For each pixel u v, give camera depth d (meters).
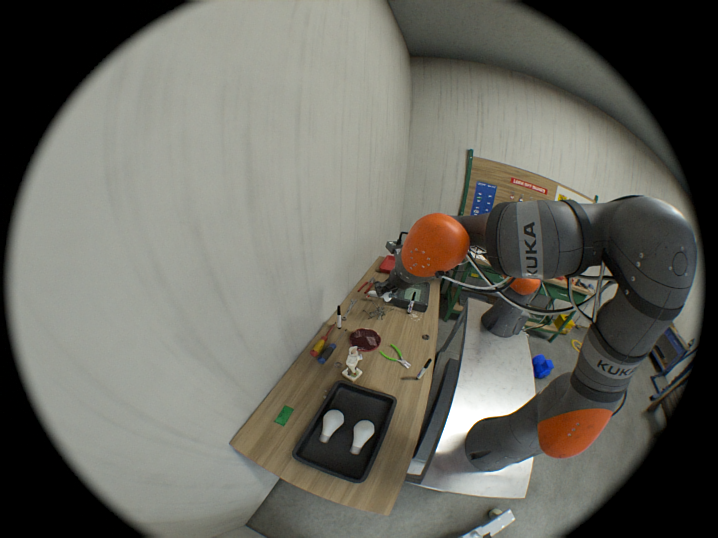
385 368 0.619
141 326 0.163
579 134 0.635
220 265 0.296
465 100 1.106
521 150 1.181
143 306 0.166
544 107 0.700
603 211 0.106
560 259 0.153
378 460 0.333
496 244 0.230
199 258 0.251
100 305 0.100
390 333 0.774
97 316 0.095
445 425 0.480
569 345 1.439
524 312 0.801
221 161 0.223
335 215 0.665
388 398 0.489
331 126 0.449
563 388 0.204
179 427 0.199
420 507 0.463
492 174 1.471
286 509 0.439
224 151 0.218
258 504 0.413
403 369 0.614
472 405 0.533
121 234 0.119
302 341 0.666
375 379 0.579
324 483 0.267
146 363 0.165
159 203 0.158
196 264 0.248
